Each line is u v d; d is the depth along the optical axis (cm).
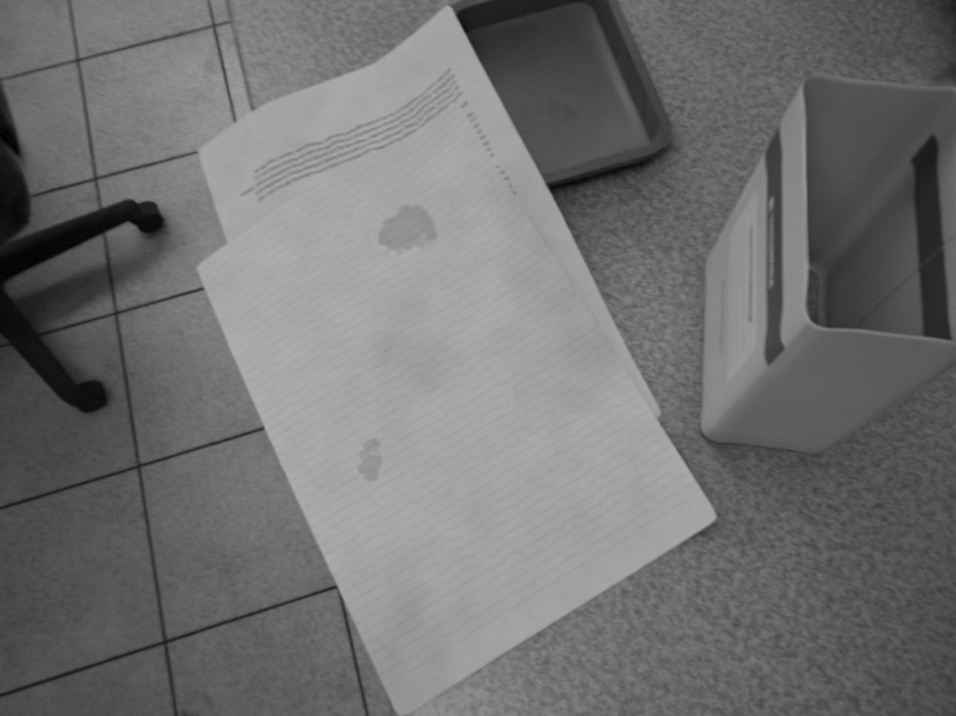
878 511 52.3
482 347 56.0
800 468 53.3
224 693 133.0
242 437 147.3
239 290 58.9
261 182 61.1
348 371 55.5
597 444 53.8
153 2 180.6
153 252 159.9
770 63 64.1
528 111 62.4
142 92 172.6
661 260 58.4
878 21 65.4
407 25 65.5
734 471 53.2
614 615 50.3
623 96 62.7
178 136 168.8
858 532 51.9
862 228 51.5
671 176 60.7
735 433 51.8
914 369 39.0
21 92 172.8
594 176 60.7
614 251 58.6
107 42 177.0
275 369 56.3
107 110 171.1
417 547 51.7
